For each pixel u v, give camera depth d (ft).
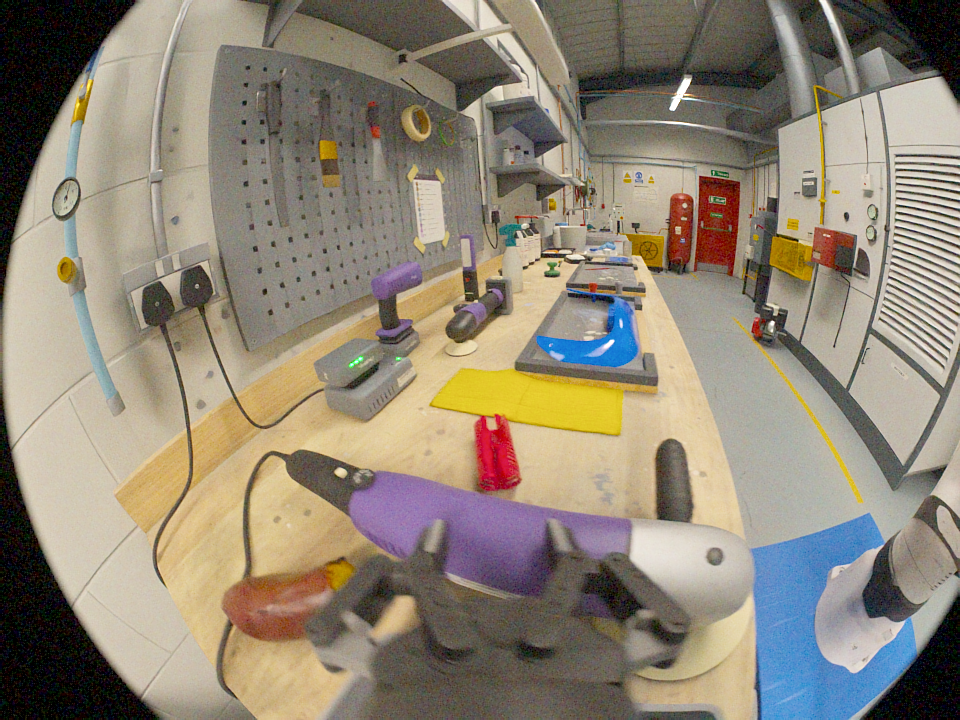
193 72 0.462
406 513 0.628
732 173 15.043
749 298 13.078
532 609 0.278
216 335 1.094
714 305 12.000
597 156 17.867
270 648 0.383
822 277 5.634
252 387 1.251
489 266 4.160
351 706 0.225
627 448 1.171
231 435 1.111
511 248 3.294
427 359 2.029
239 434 1.160
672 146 15.853
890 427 2.651
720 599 0.367
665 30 8.532
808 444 4.046
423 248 2.719
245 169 1.013
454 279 3.287
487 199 3.993
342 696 0.222
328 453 1.195
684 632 0.197
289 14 0.651
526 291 3.495
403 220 2.390
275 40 0.798
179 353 0.886
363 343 1.530
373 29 1.326
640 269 4.574
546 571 0.491
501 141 4.261
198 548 0.586
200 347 1.005
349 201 1.792
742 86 11.424
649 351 1.839
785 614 0.552
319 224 1.600
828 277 5.332
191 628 0.286
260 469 1.051
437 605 0.264
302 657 0.399
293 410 1.497
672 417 1.315
